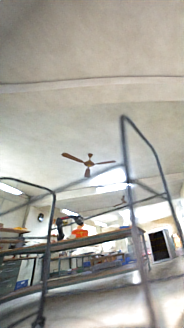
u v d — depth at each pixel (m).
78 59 1.482
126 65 1.720
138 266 0.324
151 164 4.162
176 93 2.021
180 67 1.938
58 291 1.791
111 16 1.229
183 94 2.066
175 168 4.783
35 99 1.482
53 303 1.201
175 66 1.907
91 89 1.618
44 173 3.139
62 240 1.581
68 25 1.201
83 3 1.114
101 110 2.222
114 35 1.379
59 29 1.207
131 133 2.882
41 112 1.900
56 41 1.274
